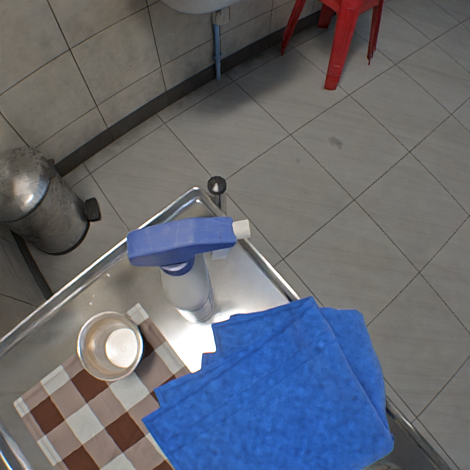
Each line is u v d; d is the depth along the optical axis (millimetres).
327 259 1378
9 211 1014
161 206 1455
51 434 420
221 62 1612
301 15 1681
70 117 1275
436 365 1229
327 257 1380
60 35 974
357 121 1598
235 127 1582
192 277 326
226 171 1506
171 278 322
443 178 1500
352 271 1360
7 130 1108
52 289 1339
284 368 424
